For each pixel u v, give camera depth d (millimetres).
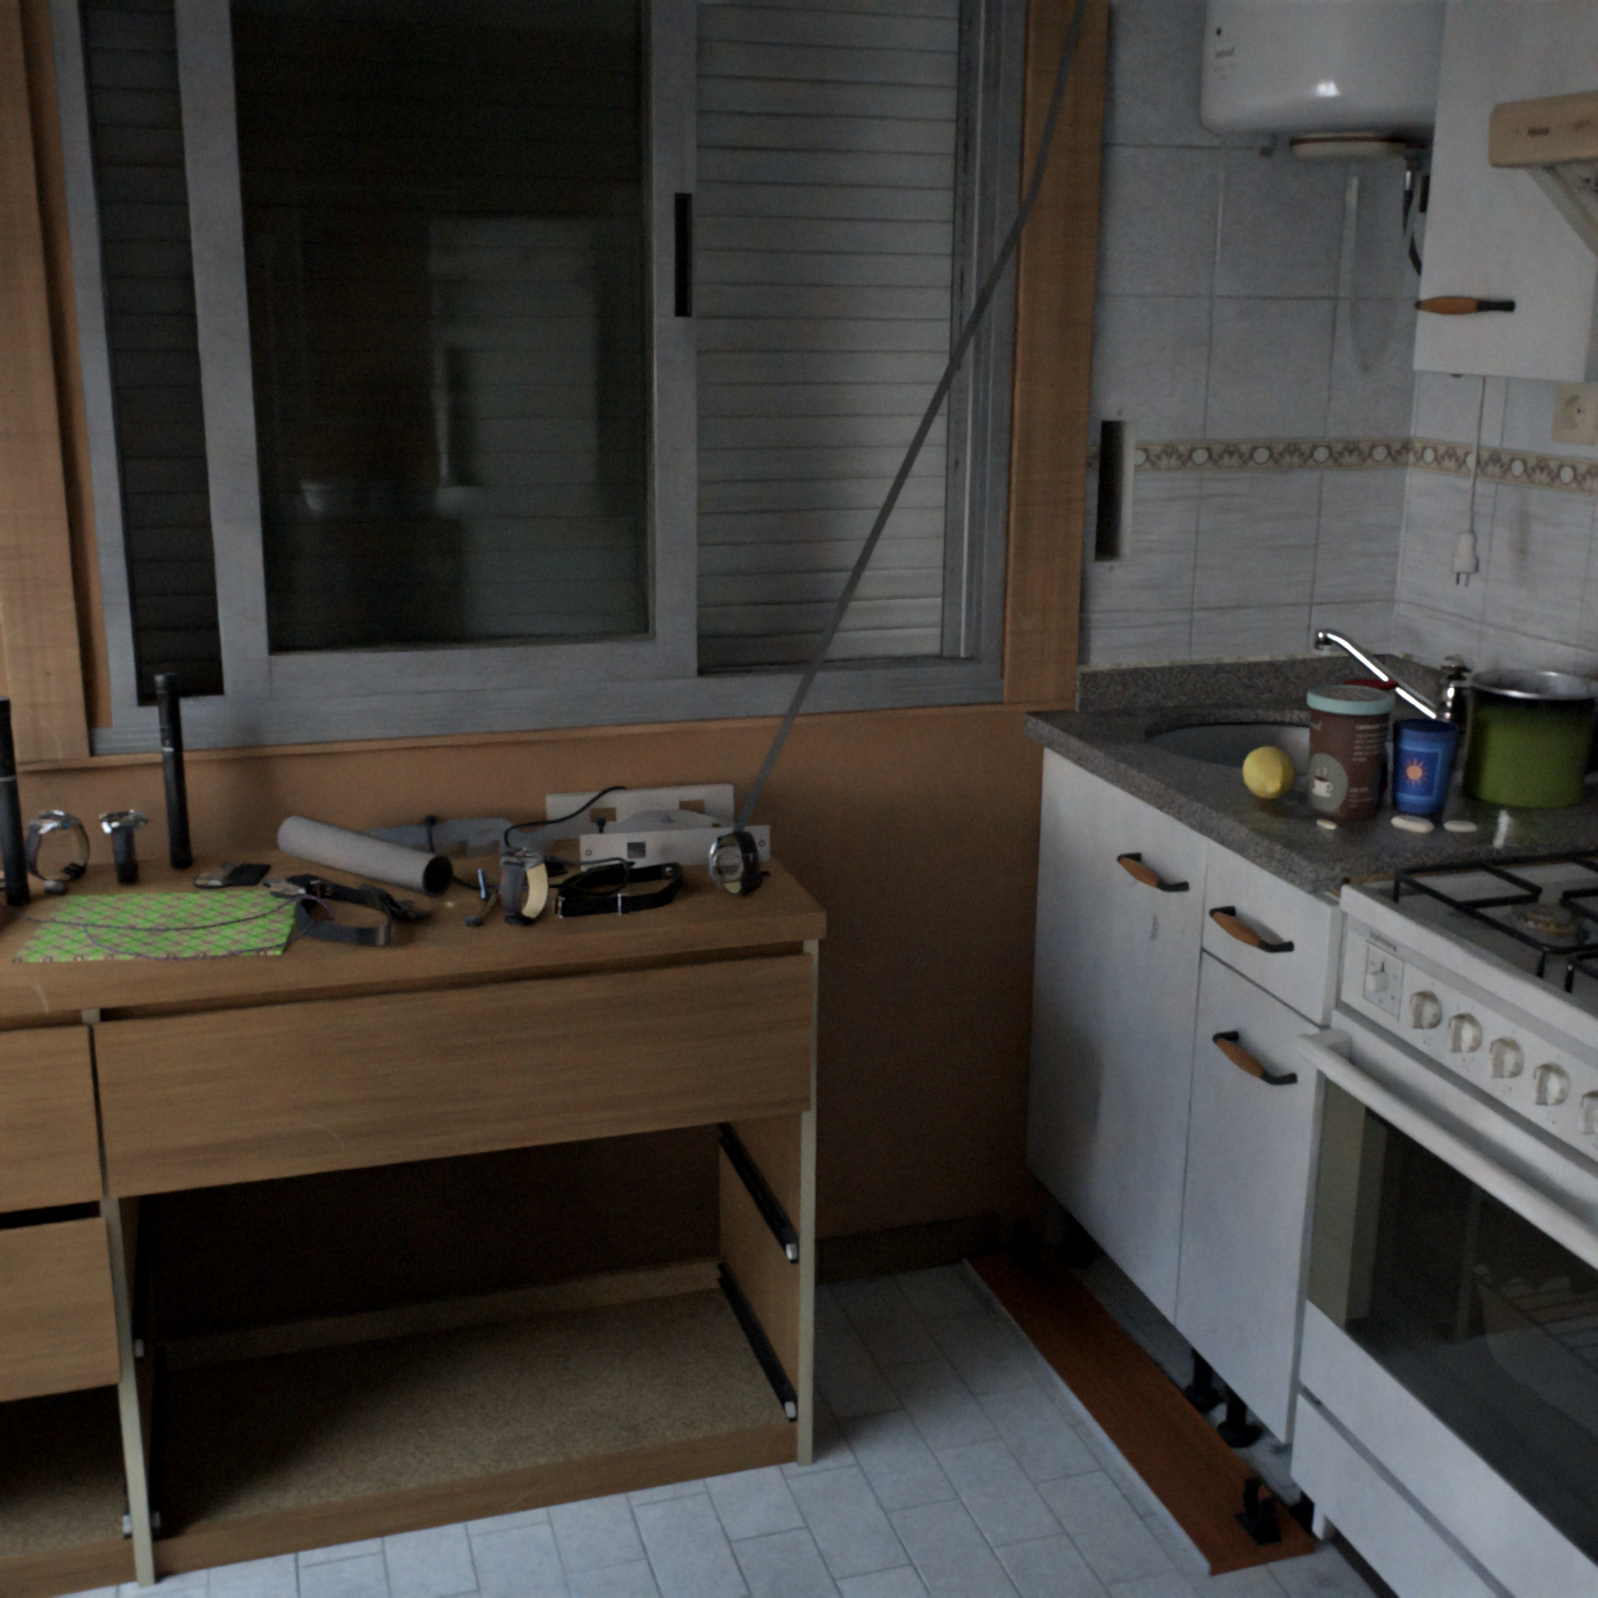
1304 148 2319
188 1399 2427
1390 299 2692
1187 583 2709
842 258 2594
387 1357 2527
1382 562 2800
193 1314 2497
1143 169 2530
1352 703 2105
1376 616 2821
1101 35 2452
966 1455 2403
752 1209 2511
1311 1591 2157
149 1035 1965
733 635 2686
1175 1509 2275
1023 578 2615
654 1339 2577
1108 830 2513
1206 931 2272
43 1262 1992
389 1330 2572
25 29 2090
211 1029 1983
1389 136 2275
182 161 2313
